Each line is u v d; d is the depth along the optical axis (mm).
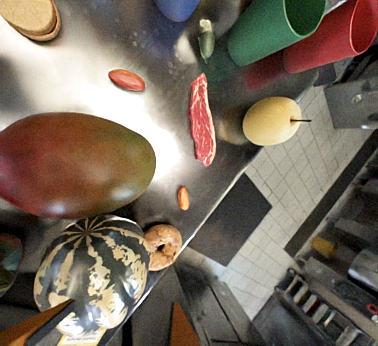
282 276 2510
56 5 151
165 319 1013
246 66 249
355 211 2842
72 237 134
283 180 1806
